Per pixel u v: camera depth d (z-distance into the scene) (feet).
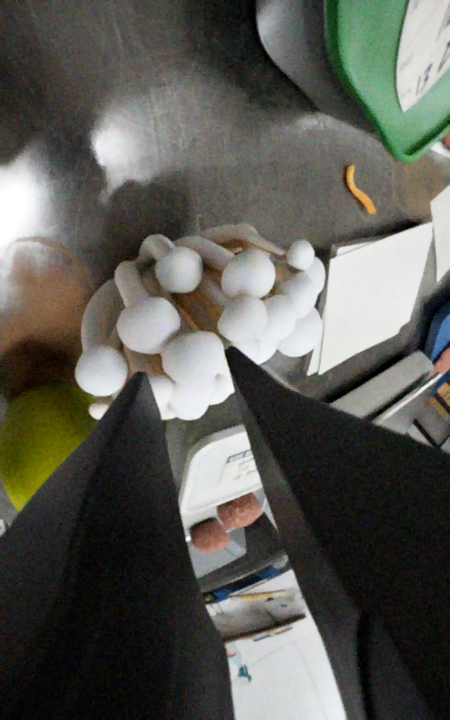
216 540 1.467
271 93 0.420
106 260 0.513
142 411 0.217
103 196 0.437
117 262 0.527
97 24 0.247
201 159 0.474
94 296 0.450
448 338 1.680
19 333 0.498
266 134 0.488
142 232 0.514
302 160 0.557
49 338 0.542
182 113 0.396
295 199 0.615
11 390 0.557
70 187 0.395
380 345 1.236
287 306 0.376
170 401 0.395
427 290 1.162
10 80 0.243
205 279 0.402
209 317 0.424
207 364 0.343
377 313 1.009
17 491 0.377
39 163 0.323
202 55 0.303
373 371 1.366
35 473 0.389
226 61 0.325
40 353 0.550
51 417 0.458
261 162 0.526
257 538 4.974
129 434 0.182
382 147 0.604
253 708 3.940
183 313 0.526
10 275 0.424
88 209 0.438
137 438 0.193
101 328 0.411
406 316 1.136
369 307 0.960
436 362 1.742
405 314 1.120
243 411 0.204
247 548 4.884
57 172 0.362
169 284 0.361
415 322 1.284
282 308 0.373
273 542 4.895
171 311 0.341
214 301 0.381
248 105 0.429
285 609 5.316
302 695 3.935
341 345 1.019
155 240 0.418
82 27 0.244
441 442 7.136
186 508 0.831
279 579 5.904
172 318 0.339
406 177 0.702
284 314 0.374
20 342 0.510
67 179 0.382
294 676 4.049
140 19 0.257
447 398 6.540
